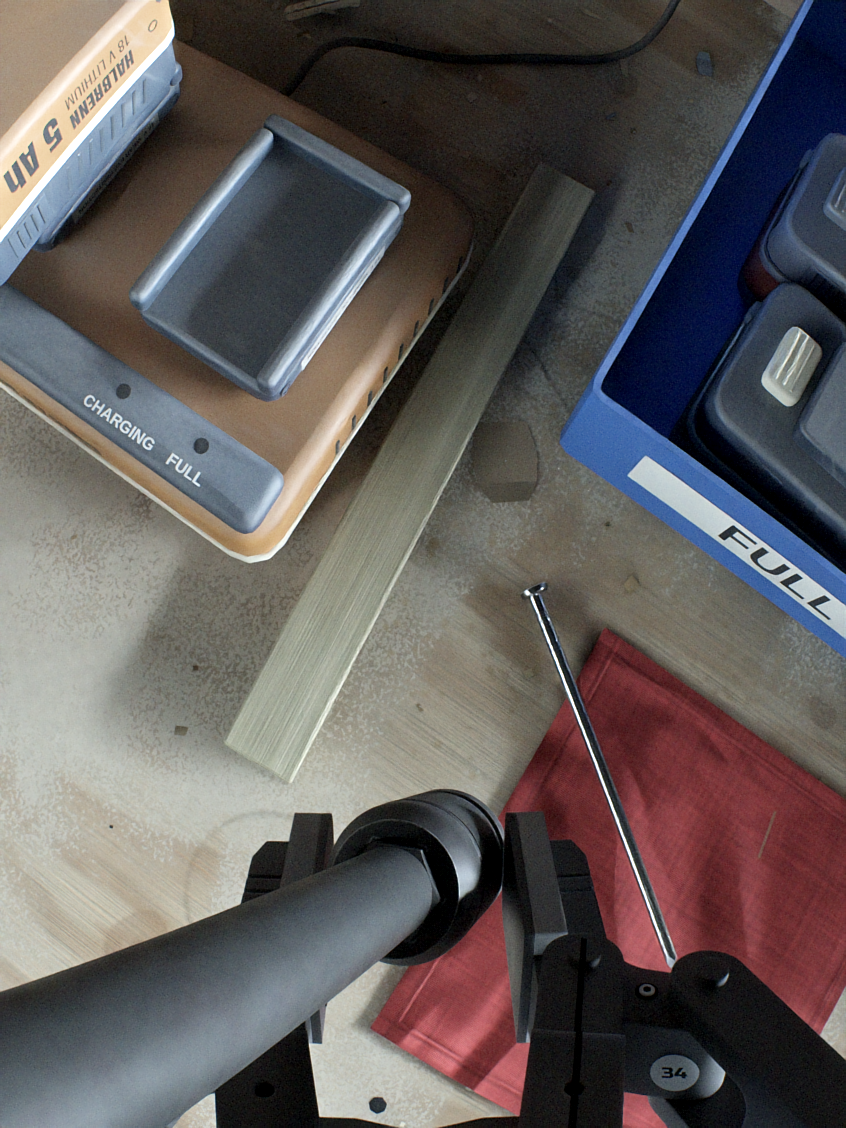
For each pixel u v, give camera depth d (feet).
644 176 1.447
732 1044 0.368
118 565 1.264
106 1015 0.194
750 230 1.430
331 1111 1.145
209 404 1.166
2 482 1.273
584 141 1.451
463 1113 1.157
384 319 1.205
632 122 1.468
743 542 1.219
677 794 1.257
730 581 1.326
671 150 1.463
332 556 1.249
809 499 1.147
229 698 1.242
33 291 1.179
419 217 1.238
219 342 1.136
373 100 1.436
